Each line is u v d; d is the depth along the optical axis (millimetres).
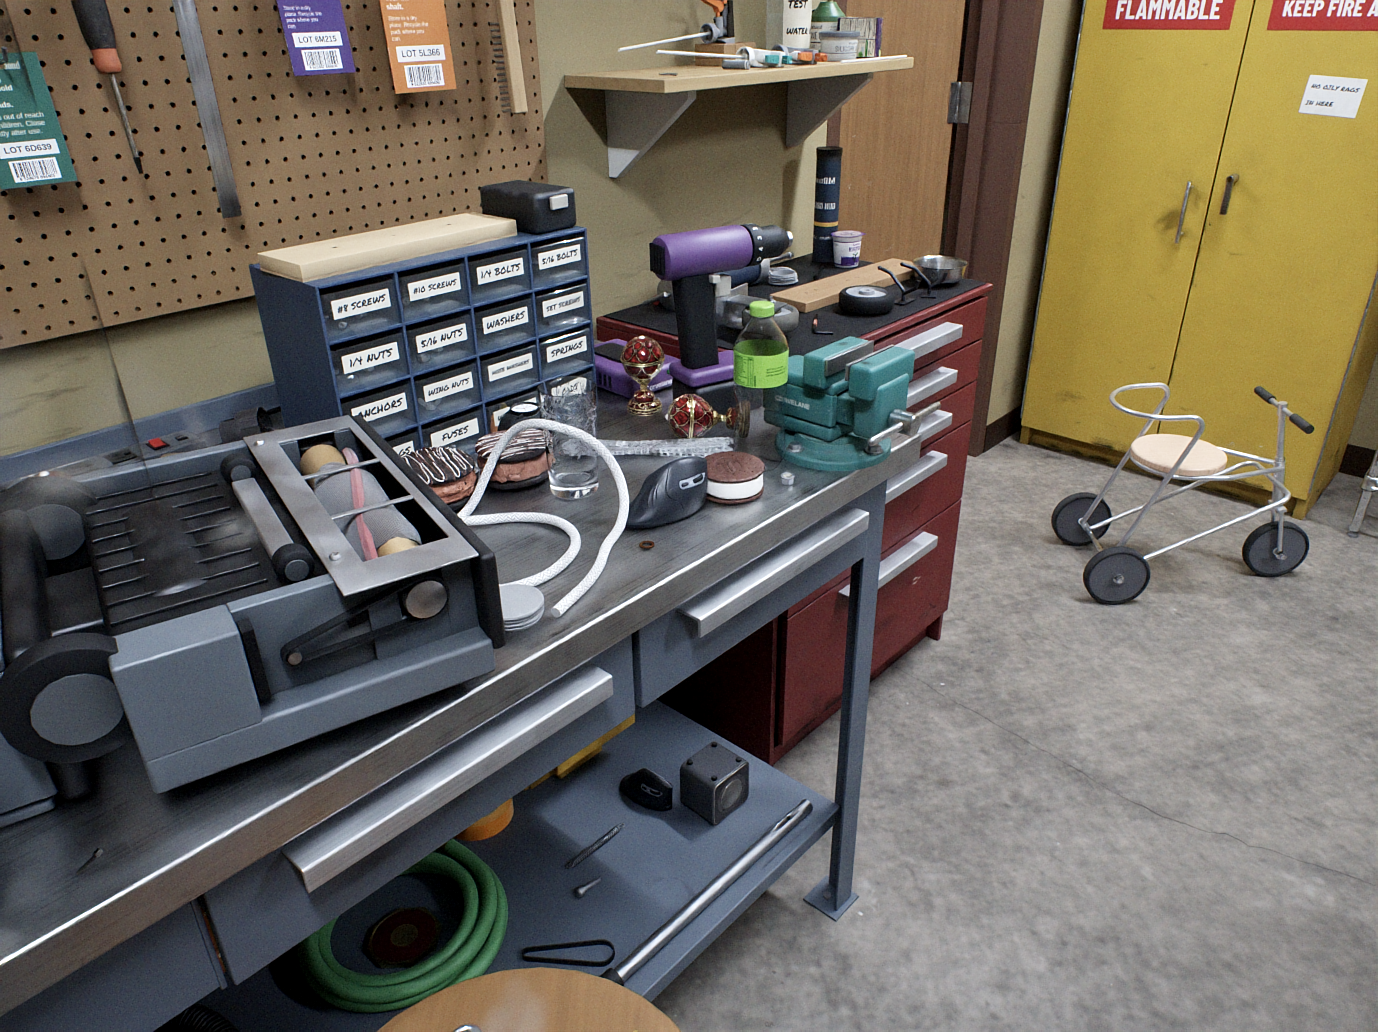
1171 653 2336
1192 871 1754
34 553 794
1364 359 2849
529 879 1505
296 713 727
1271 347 2788
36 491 859
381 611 762
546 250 1352
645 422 1349
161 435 1296
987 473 3232
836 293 1848
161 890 662
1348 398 2849
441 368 1275
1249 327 2808
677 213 1910
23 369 1168
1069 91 3025
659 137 1663
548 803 1647
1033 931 1646
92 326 1186
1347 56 2441
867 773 1987
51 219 1121
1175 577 2640
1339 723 2104
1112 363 3110
